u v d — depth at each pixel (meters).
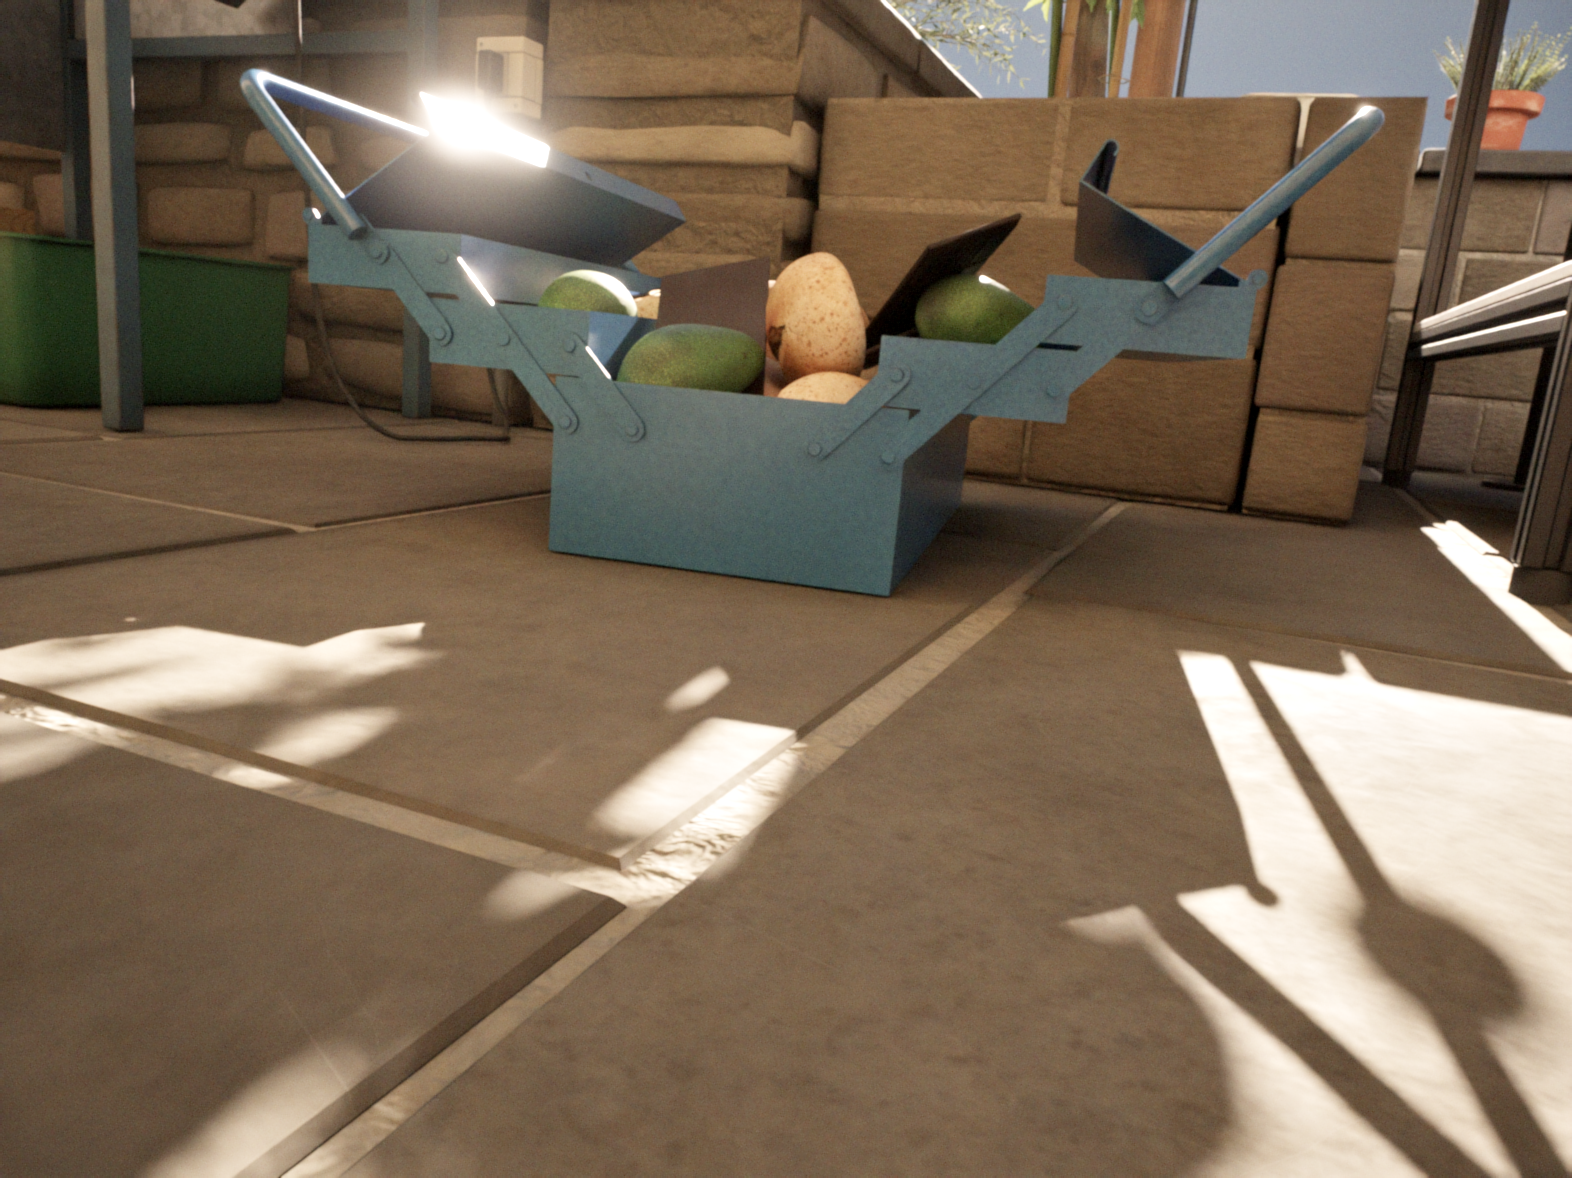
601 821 0.306
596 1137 0.185
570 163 0.803
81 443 0.938
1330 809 0.359
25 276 1.110
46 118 1.517
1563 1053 0.234
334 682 0.398
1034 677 0.482
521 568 0.606
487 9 1.345
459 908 0.252
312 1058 0.198
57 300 1.138
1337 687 0.509
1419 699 0.501
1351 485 1.093
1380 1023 0.239
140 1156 0.172
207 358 1.316
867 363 0.824
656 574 0.621
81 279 1.157
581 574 0.605
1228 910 0.284
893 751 0.377
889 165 1.225
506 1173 0.176
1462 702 0.503
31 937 0.227
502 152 0.696
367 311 1.473
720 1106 0.195
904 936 0.258
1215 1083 0.214
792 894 0.273
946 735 0.398
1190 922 0.276
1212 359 0.629
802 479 0.609
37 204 1.704
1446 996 0.252
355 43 1.331
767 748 0.371
